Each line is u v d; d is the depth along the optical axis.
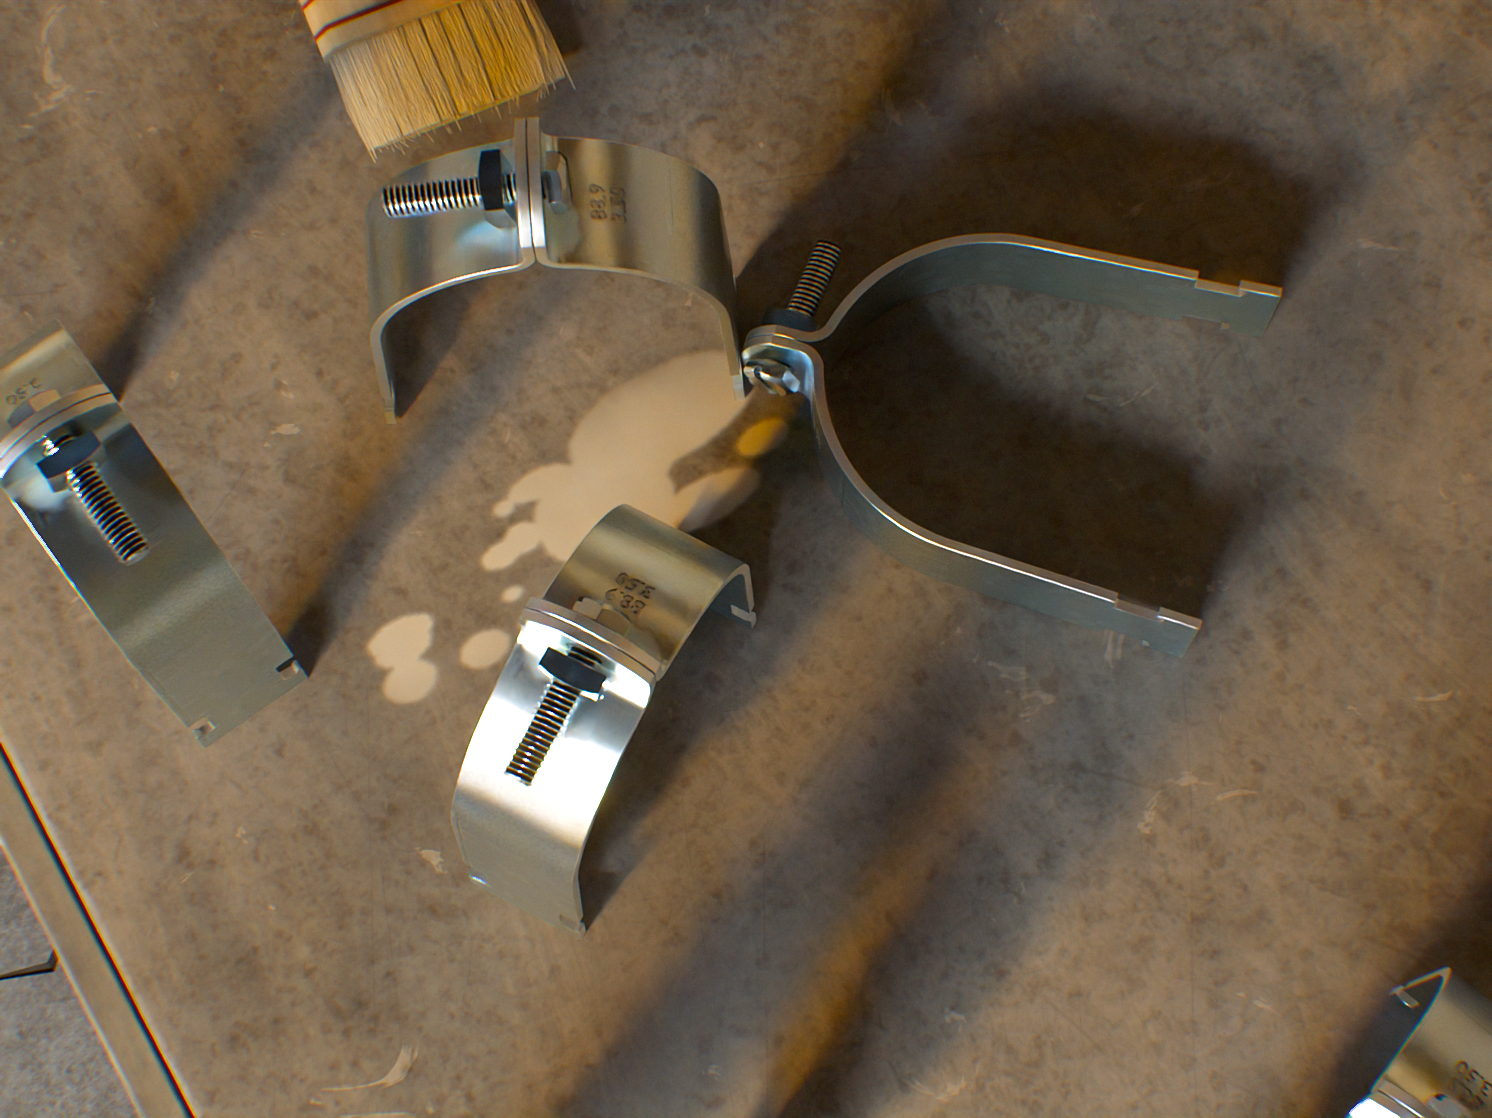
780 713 0.750
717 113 0.794
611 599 0.647
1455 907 0.738
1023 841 0.742
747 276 0.782
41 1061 1.615
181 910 0.737
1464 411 0.773
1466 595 0.759
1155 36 0.801
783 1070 0.727
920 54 0.799
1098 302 0.777
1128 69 0.798
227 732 0.747
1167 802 0.745
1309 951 0.735
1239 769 0.747
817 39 0.800
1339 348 0.777
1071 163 0.791
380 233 0.693
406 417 0.771
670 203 0.685
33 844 0.743
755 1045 0.728
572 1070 0.726
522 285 0.781
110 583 0.659
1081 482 0.767
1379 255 0.784
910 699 0.752
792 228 0.786
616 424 0.770
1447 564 0.761
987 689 0.752
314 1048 0.728
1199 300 0.760
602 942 0.735
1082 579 0.760
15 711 0.750
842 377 0.774
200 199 0.787
